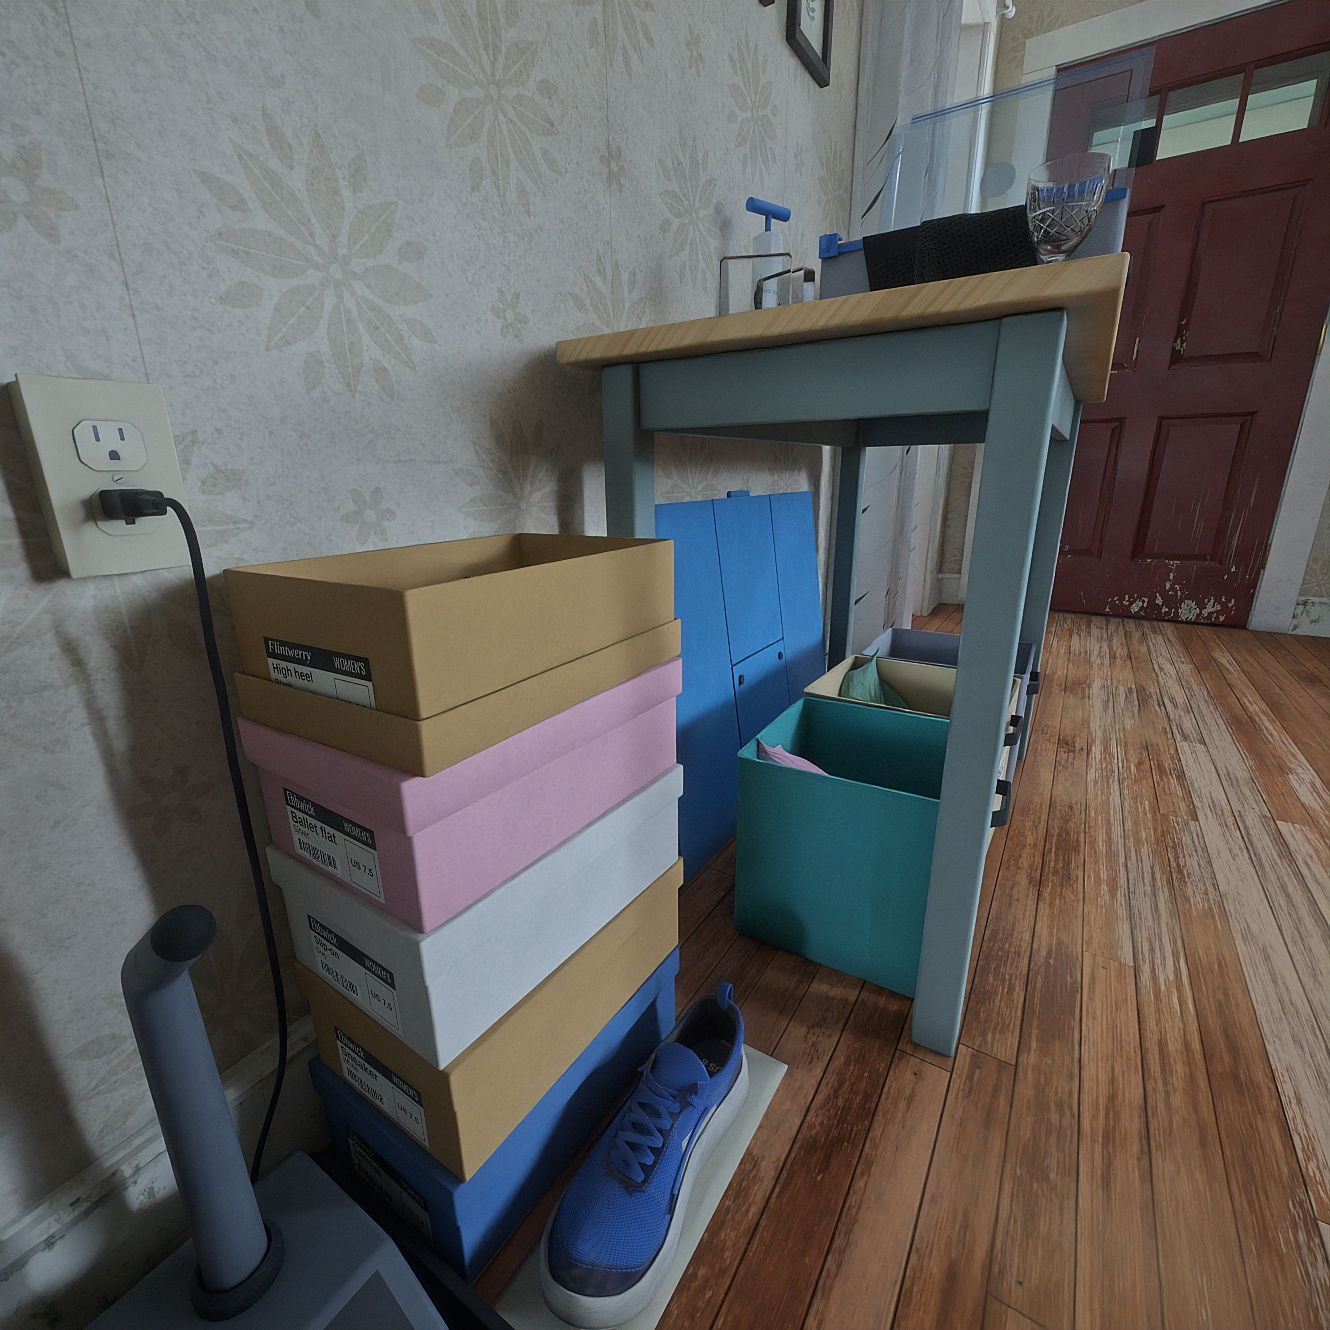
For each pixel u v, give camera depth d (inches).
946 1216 21.87
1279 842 43.10
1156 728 62.00
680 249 36.21
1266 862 40.97
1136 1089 26.21
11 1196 17.10
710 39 35.70
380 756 15.75
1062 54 93.43
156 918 19.02
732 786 44.74
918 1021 28.04
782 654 51.48
